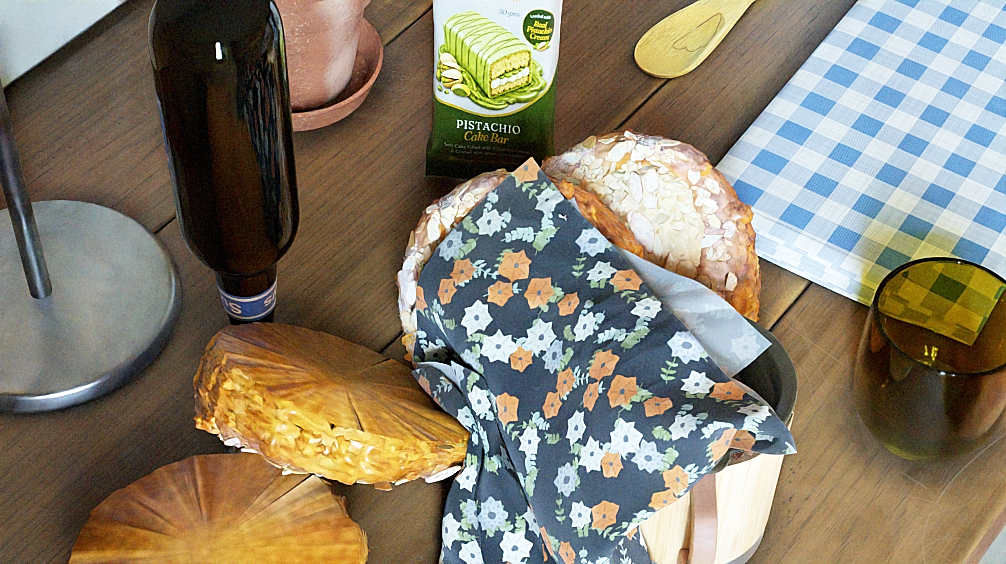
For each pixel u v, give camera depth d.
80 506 0.937
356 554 0.850
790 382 0.852
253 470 0.899
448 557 0.890
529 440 0.884
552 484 0.866
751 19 1.189
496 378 0.901
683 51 1.166
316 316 1.021
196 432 0.968
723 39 1.176
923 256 1.040
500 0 0.977
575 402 0.865
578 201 0.929
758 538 0.912
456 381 0.927
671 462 0.815
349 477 0.858
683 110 1.133
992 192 1.074
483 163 1.076
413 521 0.934
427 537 0.928
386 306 1.027
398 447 0.859
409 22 1.183
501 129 1.046
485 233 0.929
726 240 0.950
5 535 0.925
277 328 0.956
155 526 0.868
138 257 1.031
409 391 0.936
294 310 1.024
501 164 1.075
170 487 0.890
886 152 1.094
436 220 0.949
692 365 0.842
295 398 0.861
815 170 1.084
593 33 1.178
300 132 1.115
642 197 0.954
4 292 1.011
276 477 0.894
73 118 1.120
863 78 1.136
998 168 1.087
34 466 0.953
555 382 0.881
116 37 1.168
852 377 0.999
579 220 0.914
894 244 1.046
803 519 0.939
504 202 0.930
